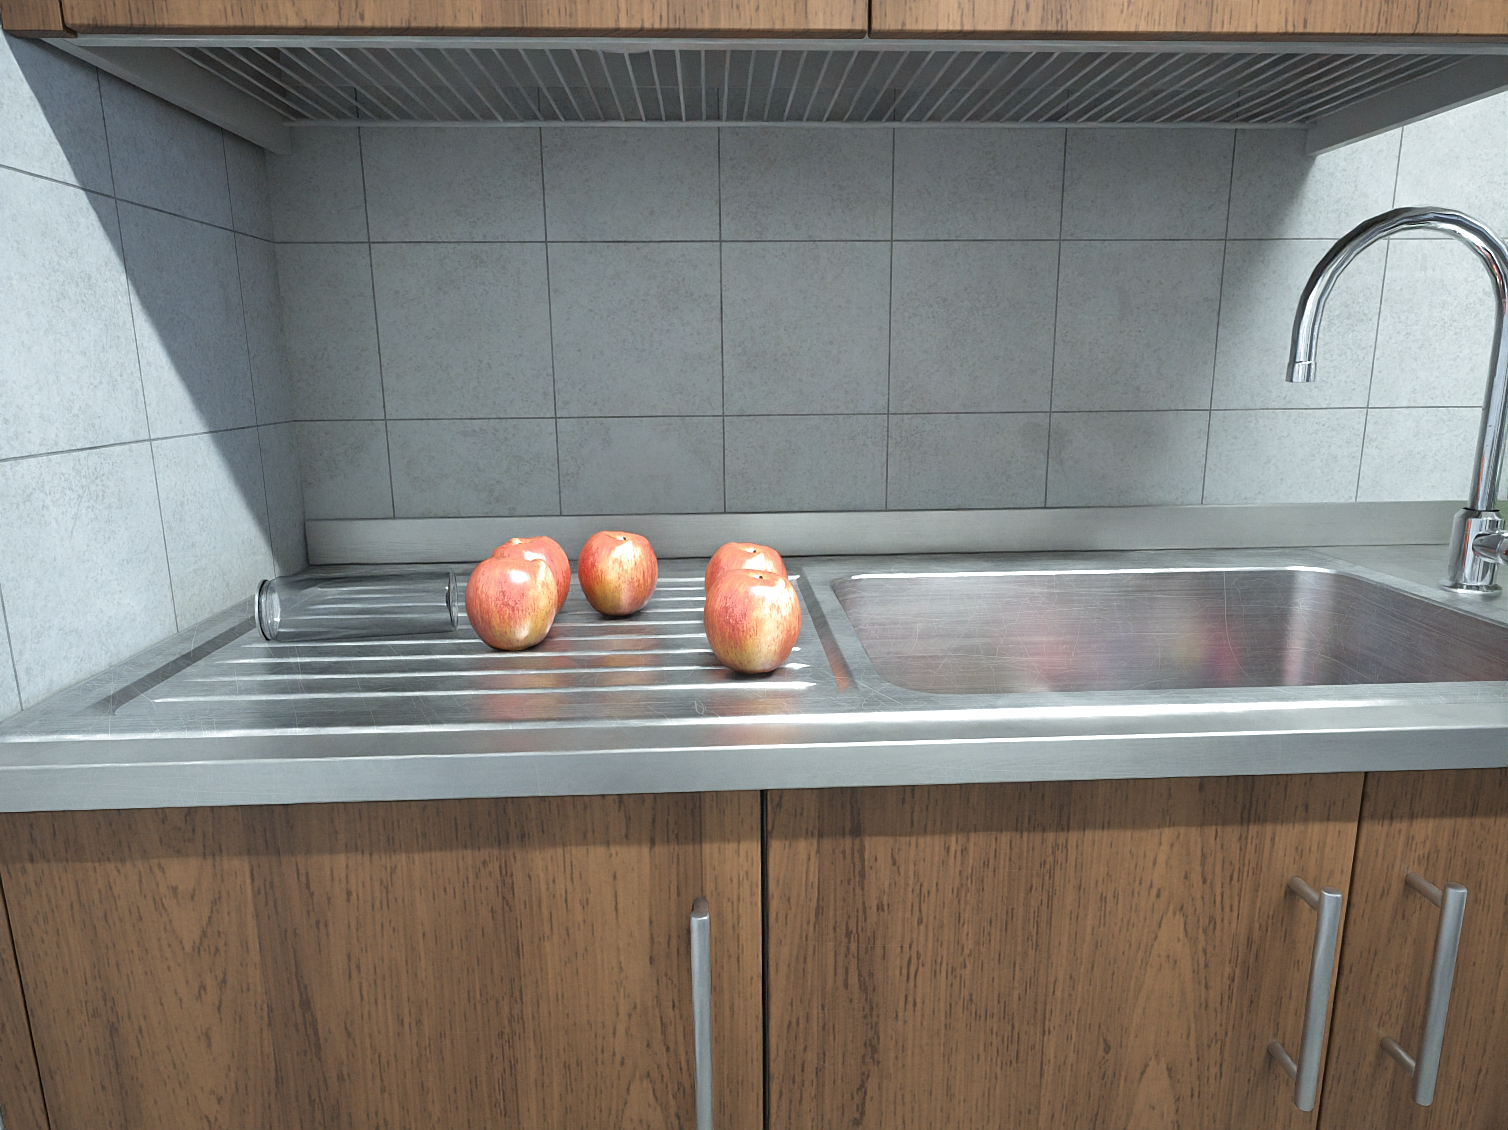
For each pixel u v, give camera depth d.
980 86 1.056
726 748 0.582
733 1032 0.642
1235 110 1.015
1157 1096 0.670
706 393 1.119
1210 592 1.058
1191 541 1.171
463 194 1.060
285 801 0.575
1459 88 0.868
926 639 1.050
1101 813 0.621
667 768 0.582
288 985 0.618
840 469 1.146
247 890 0.603
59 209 0.708
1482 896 0.648
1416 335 1.146
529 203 1.065
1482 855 0.641
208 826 0.592
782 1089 0.654
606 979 0.629
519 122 1.029
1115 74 1.060
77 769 0.564
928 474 1.152
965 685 1.060
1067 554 1.132
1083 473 1.162
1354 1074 0.674
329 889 0.605
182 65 0.825
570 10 0.664
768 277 1.094
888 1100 0.660
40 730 0.607
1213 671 1.072
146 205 0.818
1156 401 1.147
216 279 0.933
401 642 0.818
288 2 0.655
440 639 0.821
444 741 0.594
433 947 0.618
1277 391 1.152
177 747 0.588
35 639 0.675
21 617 0.661
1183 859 0.631
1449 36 0.699
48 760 0.570
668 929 0.623
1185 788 0.620
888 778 0.591
